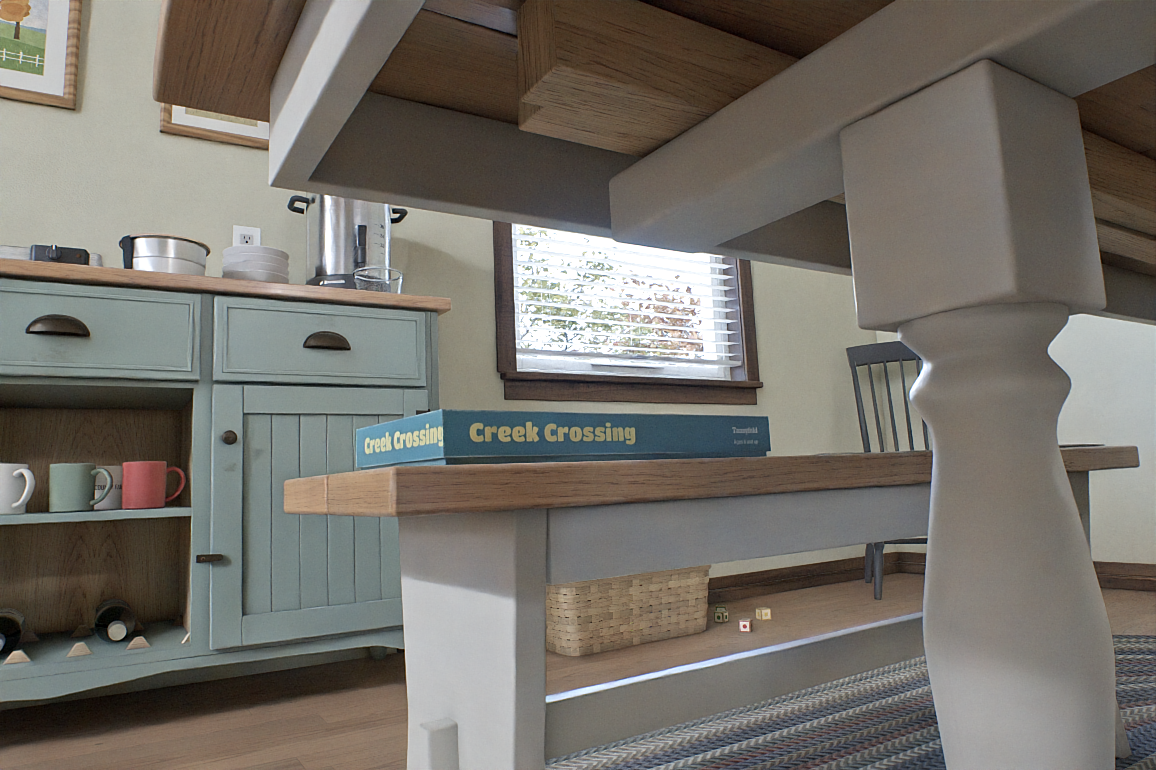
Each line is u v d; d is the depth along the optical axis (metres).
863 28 0.377
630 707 0.809
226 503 1.547
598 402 2.611
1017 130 0.328
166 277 1.536
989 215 0.320
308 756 1.310
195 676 1.875
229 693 1.757
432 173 0.564
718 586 2.761
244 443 1.587
